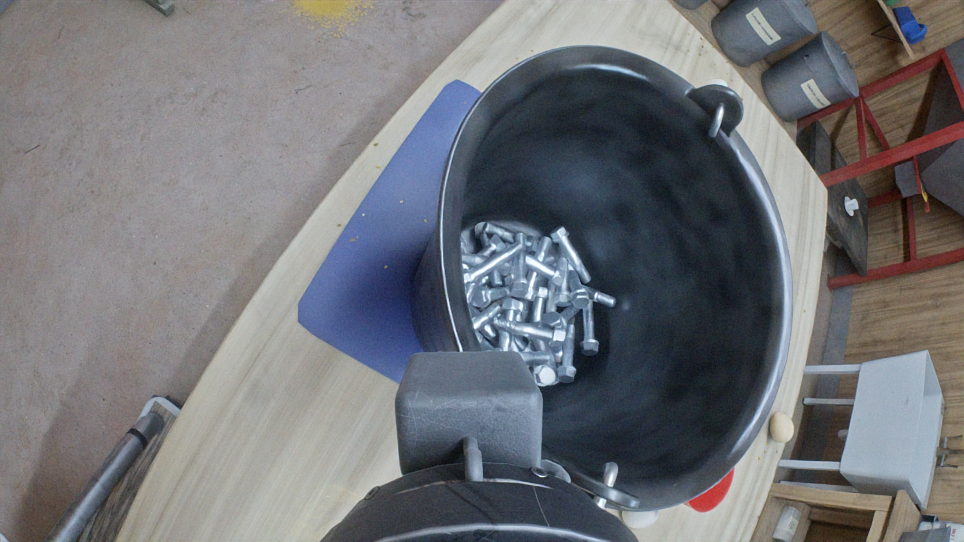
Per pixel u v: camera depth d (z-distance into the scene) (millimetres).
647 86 308
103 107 1010
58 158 925
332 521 390
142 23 1088
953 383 1327
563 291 485
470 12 1617
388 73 1427
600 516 64
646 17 739
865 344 1986
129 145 1041
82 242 941
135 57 1071
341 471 405
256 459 374
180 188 1097
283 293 417
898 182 1718
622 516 508
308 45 1329
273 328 407
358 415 424
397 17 1483
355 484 408
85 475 821
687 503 426
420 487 72
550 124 343
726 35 1850
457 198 218
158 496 323
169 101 1111
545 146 379
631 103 328
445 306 202
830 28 1712
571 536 56
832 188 2067
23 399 771
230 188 1161
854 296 2232
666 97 316
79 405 861
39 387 806
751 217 342
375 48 1425
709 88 297
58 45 935
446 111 524
